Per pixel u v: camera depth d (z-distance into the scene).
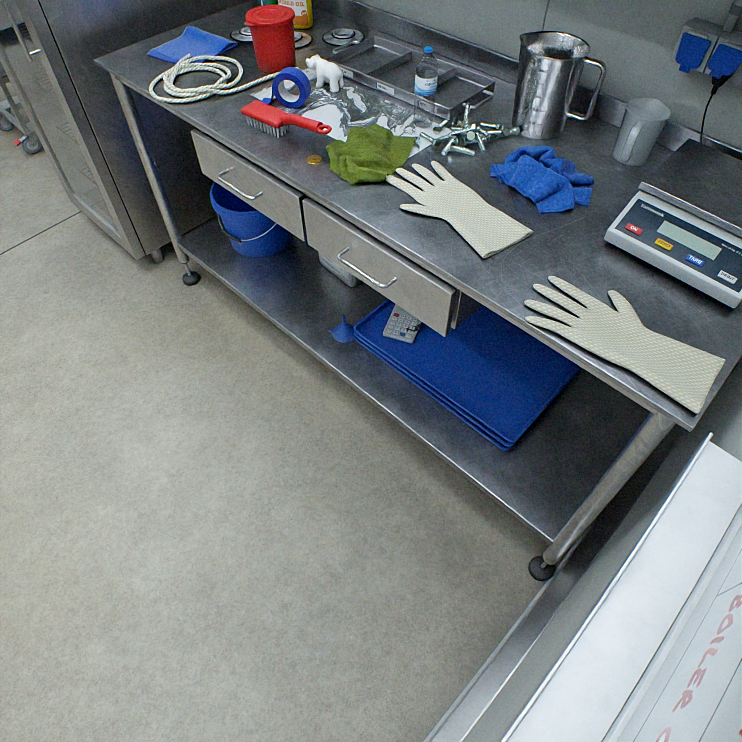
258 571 1.556
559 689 0.347
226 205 2.016
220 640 1.445
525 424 1.525
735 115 1.142
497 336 1.718
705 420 1.286
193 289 2.231
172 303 2.185
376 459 1.768
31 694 1.360
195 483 1.720
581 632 0.359
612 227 1.003
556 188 1.100
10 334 2.094
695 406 0.802
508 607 1.493
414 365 1.652
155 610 1.490
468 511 1.661
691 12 1.083
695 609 0.363
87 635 1.449
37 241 2.424
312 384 1.945
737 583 0.324
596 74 1.303
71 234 2.450
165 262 2.329
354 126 1.292
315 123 1.178
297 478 1.729
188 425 1.846
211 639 1.447
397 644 1.439
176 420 1.858
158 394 1.922
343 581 1.539
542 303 0.931
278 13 1.390
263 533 1.623
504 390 1.596
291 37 1.415
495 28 1.414
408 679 1.389
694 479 0.435
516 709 0.837
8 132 3.000
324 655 1.424
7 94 2.566
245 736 1.312
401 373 1.670
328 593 1.519
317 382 1.950
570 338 0.886
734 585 0.326
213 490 1.705
